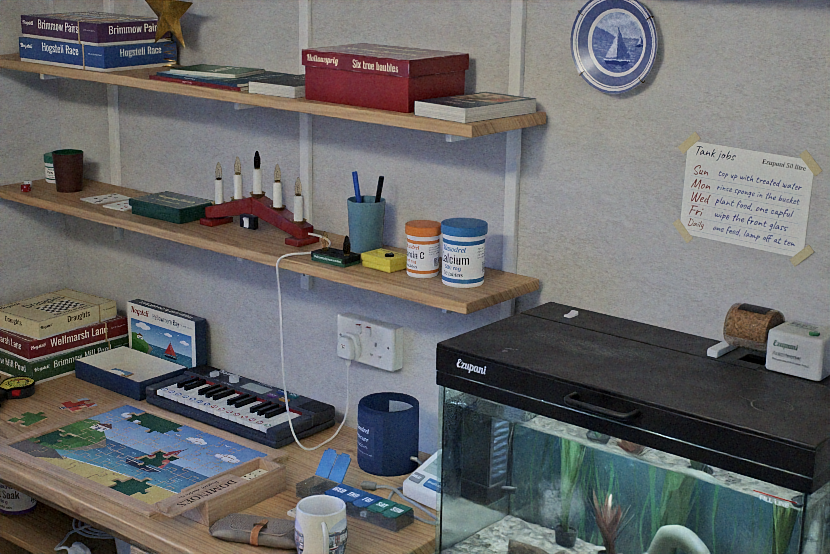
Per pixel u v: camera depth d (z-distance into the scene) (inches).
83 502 92.29
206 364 115.79
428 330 100.21
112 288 124.30
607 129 86.88
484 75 92.33
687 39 82.00
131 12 114.91
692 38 81.77
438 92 89.49
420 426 102.65
